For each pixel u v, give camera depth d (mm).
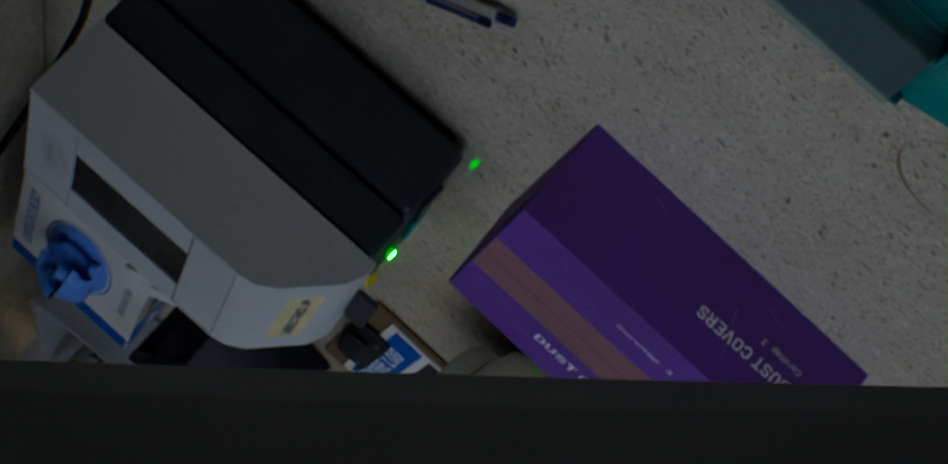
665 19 907
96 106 1093
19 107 1533
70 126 1090
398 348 1447
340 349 1520
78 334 1807
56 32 1452
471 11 1002
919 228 894
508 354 1277
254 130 1108
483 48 1042
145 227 1137
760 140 929
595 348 1065
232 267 1084
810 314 1018
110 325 1676
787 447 73
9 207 1690
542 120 1057
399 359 1463
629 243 1007
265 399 75
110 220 1172
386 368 1497
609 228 1006
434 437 73
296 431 73
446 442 72
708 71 916
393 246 1201
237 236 1090
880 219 910
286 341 1203
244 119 1109
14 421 73
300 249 1095
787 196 950
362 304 1147
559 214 1001
